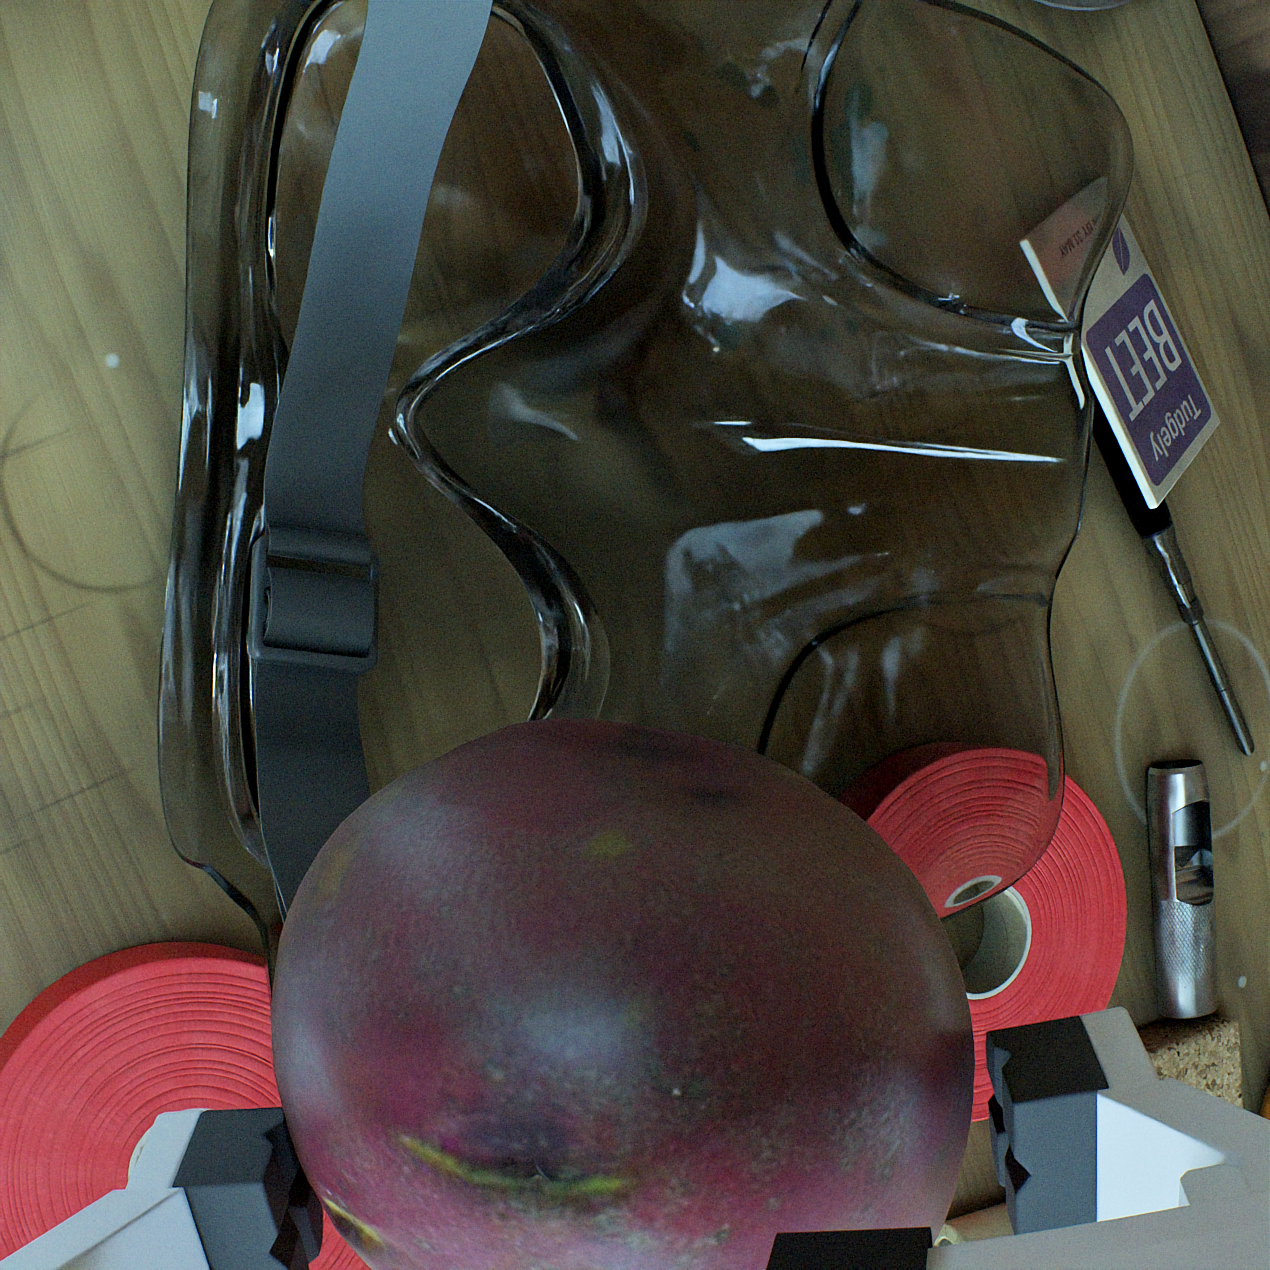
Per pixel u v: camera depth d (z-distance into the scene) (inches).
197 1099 19.36
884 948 6.29
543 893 5.97
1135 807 26.28
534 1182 5.93
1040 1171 6.52
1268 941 27.62
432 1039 5.95
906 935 6.43
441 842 6.21
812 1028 5.98
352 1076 6.17
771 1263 5.11
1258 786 27.40
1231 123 27.08
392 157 16.79
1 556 19.39
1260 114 26.81
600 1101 5.82
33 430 19.52
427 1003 5.97
